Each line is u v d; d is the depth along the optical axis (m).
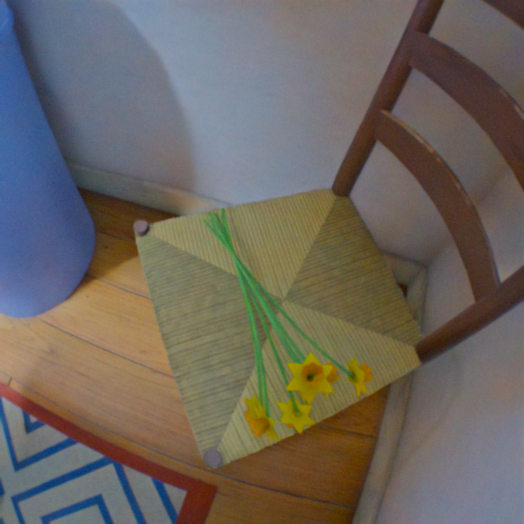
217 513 0.803
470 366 0.610
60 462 0.814
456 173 0.714
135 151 0.986
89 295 1.042
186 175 1.018
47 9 0.600
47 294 0.949
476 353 0.604
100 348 0.977
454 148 0.663
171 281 0.594
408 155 0.510
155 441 0.878
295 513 0.813
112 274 1.076
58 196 0.836
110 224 1.152
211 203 1.068
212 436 0.492
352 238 0.648
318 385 0.412
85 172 1.116
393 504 0.672
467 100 0.384
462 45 0.474
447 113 0.602
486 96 0.353
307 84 0.660
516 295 0.362
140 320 1.021
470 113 0.389
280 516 0.808
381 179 0.812
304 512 0.815
